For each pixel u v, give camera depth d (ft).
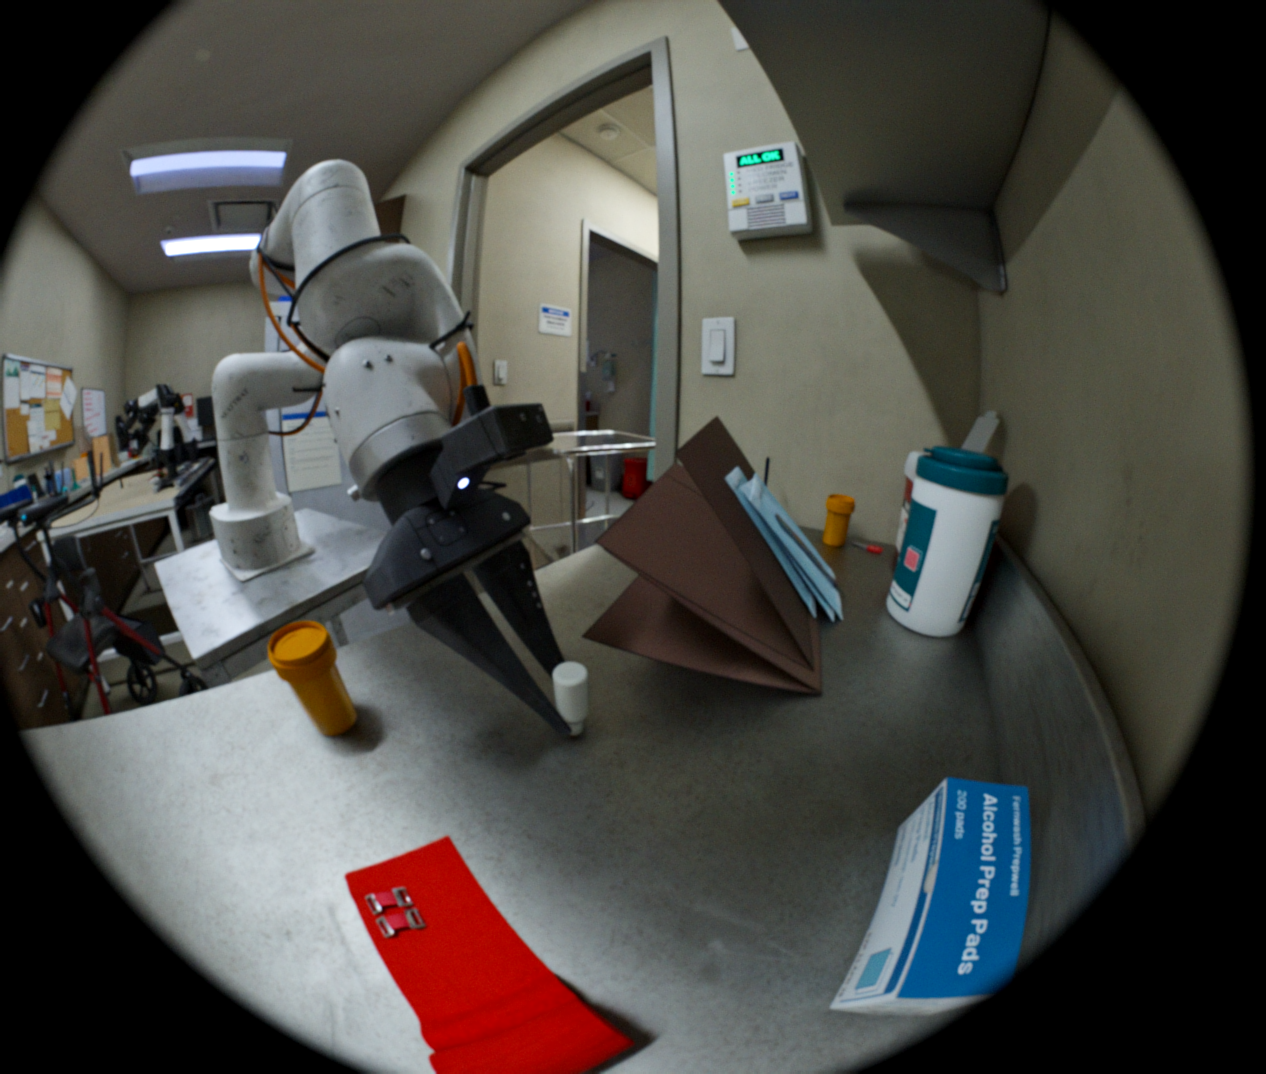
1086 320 0.321
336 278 0.606
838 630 1.014
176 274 5.194
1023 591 0.547
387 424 0.624
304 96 2.282
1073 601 0.356
